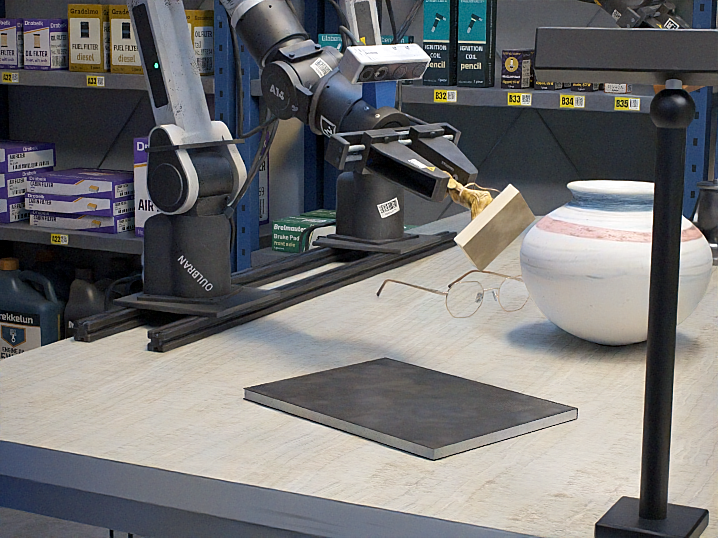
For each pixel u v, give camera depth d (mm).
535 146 3381
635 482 1050
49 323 3627
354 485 1037
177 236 1522
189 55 1539
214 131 1546
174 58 1520
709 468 1083
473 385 1271
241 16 1437
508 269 1881
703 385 1319
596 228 1393
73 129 3987
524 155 3397
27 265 4137
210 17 3331
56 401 1243
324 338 1486
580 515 981
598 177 3323
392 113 1348
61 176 3545
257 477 1052
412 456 1104
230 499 1046
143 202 3420
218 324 1506
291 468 1073
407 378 1292
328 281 1714
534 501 1007
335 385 1266
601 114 3296
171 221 1525
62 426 1171
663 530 920
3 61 3538
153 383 1305
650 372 925
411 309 1631
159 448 1117
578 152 3335
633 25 1837
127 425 1176
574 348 1455
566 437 1157
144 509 1094
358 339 1483
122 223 3503
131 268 3970
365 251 2001
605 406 1247
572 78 909
